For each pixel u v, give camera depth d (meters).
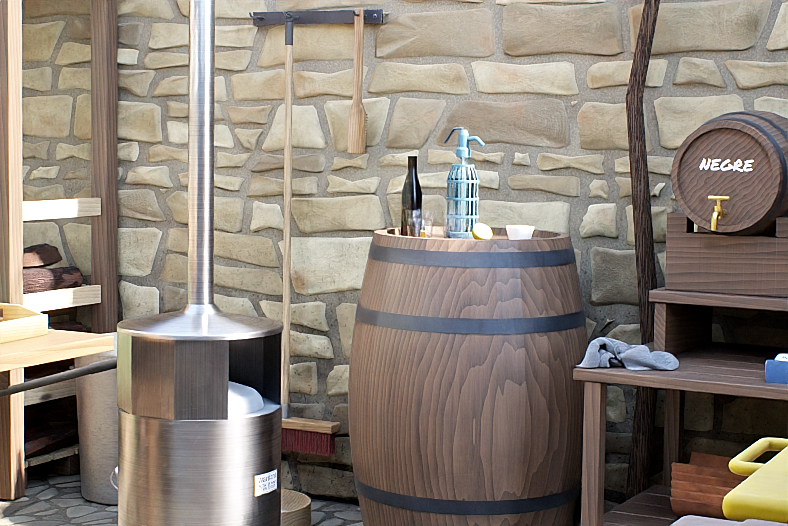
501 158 4.791
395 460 4.210
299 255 5.145
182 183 5.352
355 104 4.932
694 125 4.483
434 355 4.135
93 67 5.391
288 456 5.241
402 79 4.923
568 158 4.680
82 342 3.400
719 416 4.528
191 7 3.606
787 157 3.947
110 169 5.415
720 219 3.995
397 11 4.928
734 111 4.429
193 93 3.619
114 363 4.677
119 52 5.433
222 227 5.283
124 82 5.431
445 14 4.842
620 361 3.999
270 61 5.154
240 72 5.221
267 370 3.806
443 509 4.174
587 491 3.965
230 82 5.243
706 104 4.467
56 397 5.270
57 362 5.668
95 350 3.440
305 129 5.103
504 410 4.129
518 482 4.171
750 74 4.400
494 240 4.153
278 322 3.719
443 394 4.128
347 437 5.121
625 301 4.633
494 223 4.803
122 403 3.642
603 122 4.616
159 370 3.531
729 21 4.417
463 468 4.142
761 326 4.451
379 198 5.006
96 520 4.871
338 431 5.128
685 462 4.572
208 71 3.616
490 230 4.409
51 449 5.360
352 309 5.067
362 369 4.296
